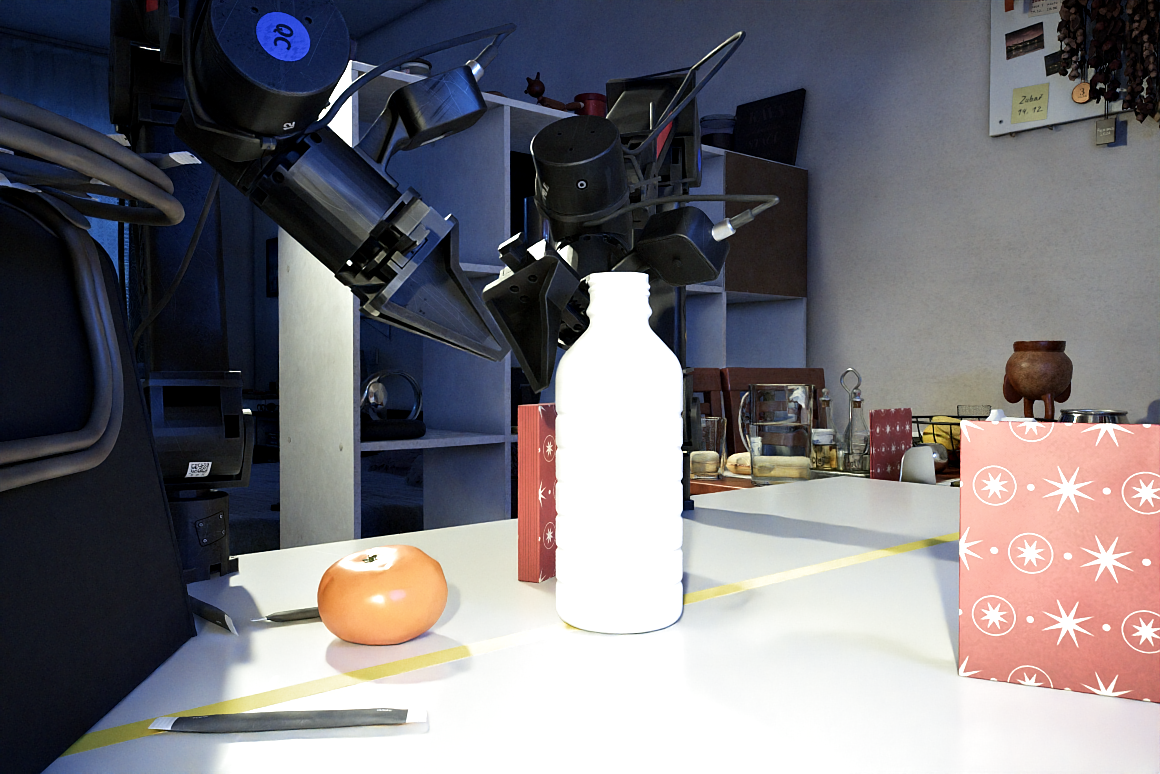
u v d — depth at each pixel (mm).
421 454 3375
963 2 2477
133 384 496
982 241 2446
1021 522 456
